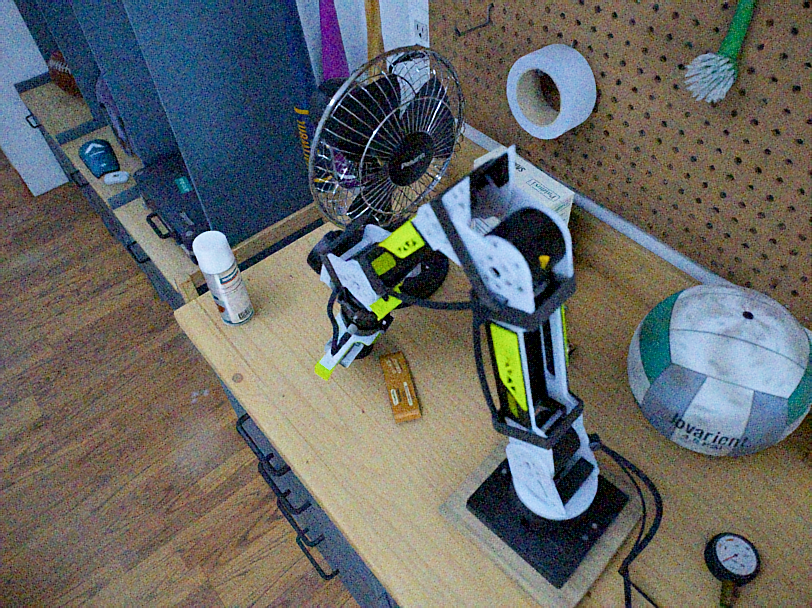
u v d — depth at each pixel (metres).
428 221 0.519
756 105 0.671
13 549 1.650
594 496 0.680
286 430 0.864
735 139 0.711
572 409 0.634
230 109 1.420
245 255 1.691
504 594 0.714
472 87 1.021
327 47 1.206
